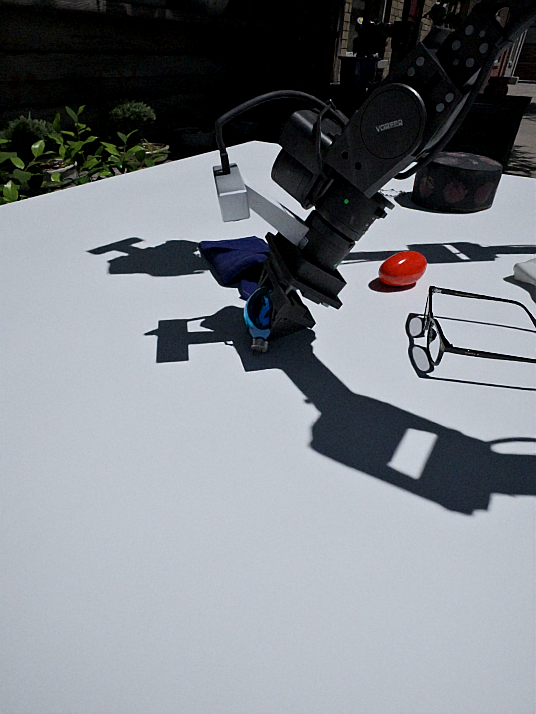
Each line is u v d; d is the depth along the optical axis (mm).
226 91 2412
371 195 374
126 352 469
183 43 2203
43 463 342
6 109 1556
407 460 356
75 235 750
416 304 580
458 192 897
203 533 297
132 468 340
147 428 376
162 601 259
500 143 2301
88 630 245
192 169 1183
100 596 261
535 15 286
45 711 215
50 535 292
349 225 407
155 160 1488
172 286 601
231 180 379
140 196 956
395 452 362
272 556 285
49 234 750
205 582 269
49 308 541
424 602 264
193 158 1302
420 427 388
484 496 329
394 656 239
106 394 411
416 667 235
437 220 880
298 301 417
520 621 256
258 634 246
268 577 273
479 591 270
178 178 1098
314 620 253
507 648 244
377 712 219
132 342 485
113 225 797
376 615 257
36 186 1168
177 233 773
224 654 238
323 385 432
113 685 225
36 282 599
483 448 369
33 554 281
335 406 407
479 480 341
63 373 436
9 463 341
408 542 296
